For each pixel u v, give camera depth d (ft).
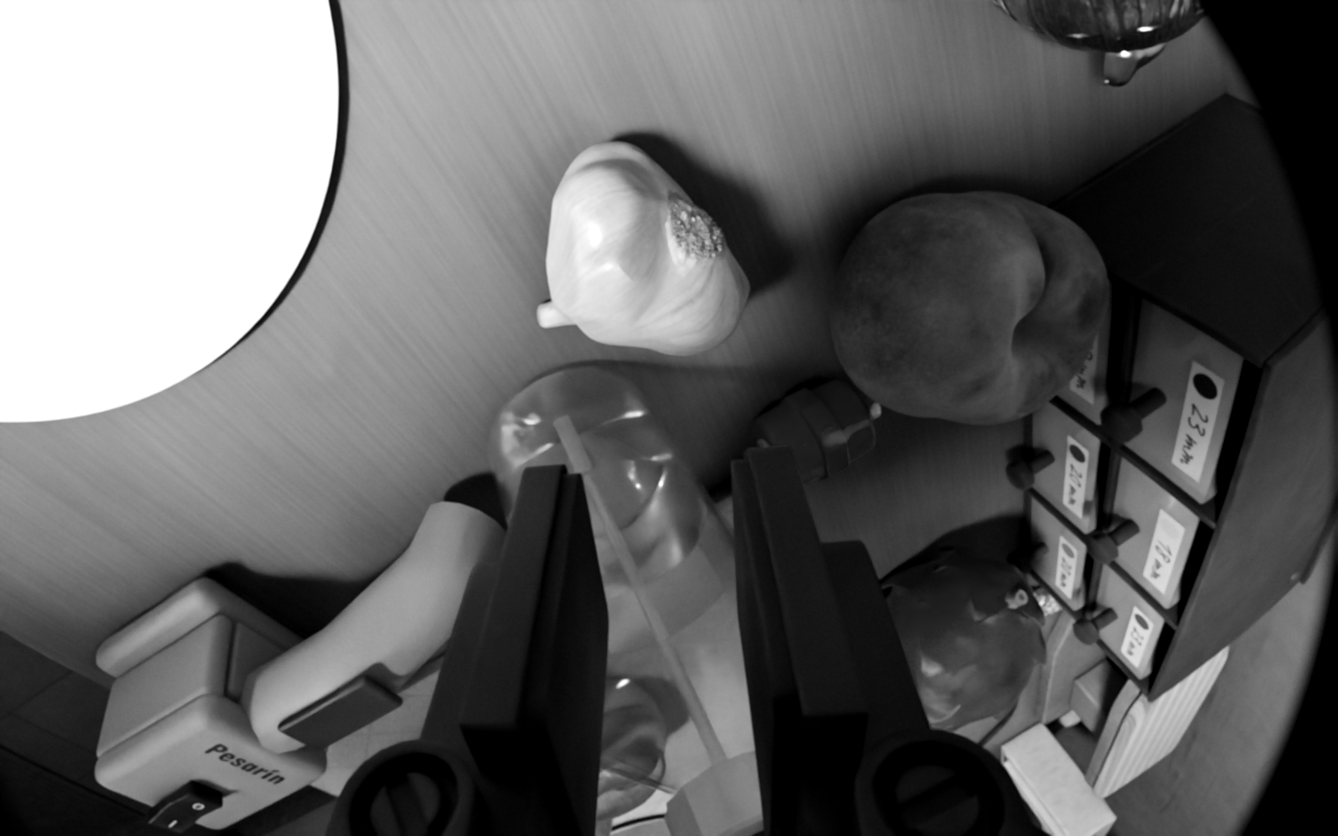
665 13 0.615
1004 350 0.651
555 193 0.627
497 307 0.753
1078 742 3.014
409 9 0.559
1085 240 0.659
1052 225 0.660
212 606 0.820
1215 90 0.826
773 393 0.944
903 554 1.291
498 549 0.826
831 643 0.184
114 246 0.584
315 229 0.650
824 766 0.180
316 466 0.813
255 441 0.770
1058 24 0.542
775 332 0.880
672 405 0.907
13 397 0.629
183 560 0.841
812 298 0.863
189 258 0.613
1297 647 1.249
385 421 0.802
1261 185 0.706
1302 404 0.655
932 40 0.694
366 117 0.603
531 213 0.700
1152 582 1.003
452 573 0.771
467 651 0.239
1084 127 0.812
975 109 0.758
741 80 0.673
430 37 0.577
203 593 0.813
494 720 0.182
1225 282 0.663
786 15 0.643
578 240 0.581
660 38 0.628
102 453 0.724
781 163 0.740
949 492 1.210
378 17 0.556
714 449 0.979
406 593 0.761
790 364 0.920
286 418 0.764
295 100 0.565
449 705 0.220
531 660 0.203
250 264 0.634
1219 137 0.788
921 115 0.746
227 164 0.577
